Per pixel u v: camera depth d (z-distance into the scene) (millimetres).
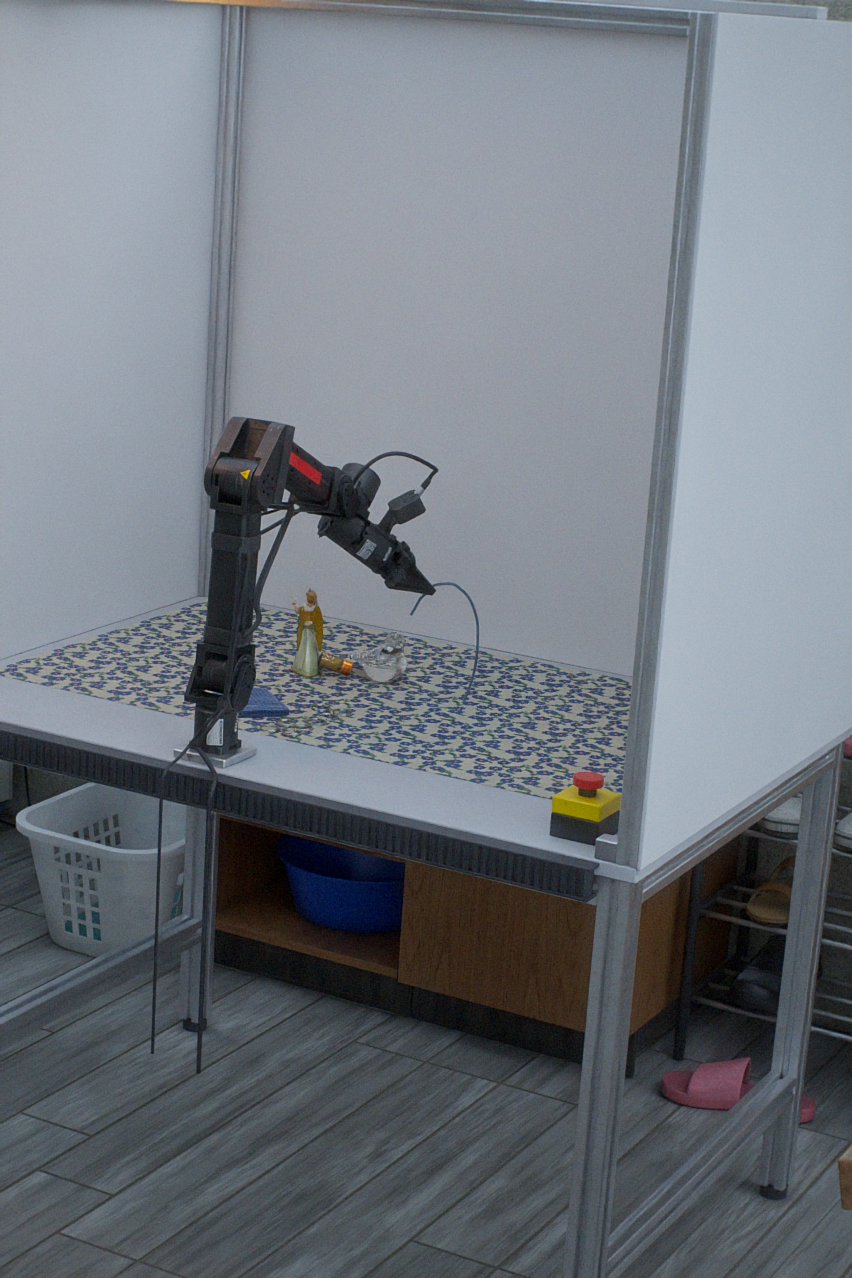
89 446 3970
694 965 4631
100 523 4037
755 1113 3809
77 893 5021
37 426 3837
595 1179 3255
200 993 3418
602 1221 3281
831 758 3799
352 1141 4136
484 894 4439
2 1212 3819
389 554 3678
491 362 4000
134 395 4054
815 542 3477
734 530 3180
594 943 3180
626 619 3983
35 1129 4102
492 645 4111
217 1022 4574
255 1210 3881
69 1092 4247
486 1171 4060
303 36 4036
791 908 3892
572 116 3840
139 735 3530
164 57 3945
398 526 4149
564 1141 4184
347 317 4110
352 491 3614
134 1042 4465
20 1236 3750
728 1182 4073
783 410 3260
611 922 3173
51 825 4939
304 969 4748
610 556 3972
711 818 3309
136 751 3457
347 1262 3739
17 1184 3911
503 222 3936
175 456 4195
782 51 3021
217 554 3394
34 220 3731
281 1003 4678
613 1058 3203
